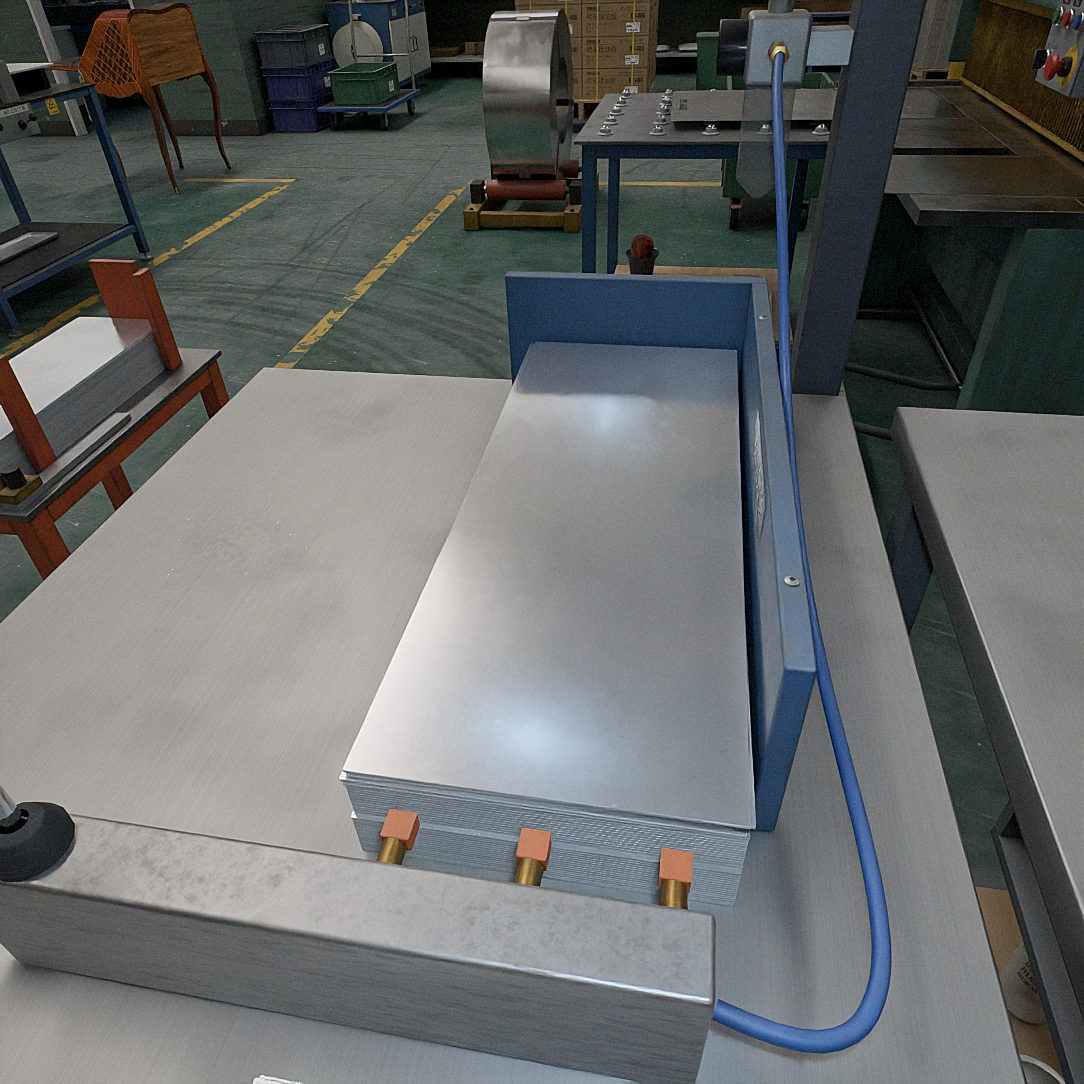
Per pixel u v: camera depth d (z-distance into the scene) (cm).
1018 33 211.4
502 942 29.5
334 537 64.9
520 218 409.0
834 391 82.2
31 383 140.1
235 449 76.8
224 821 44.2
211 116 639.0
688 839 36.9
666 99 256.2
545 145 388.2
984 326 164.4
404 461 74.0
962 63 292.6
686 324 75.4
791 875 40.5
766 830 42.4
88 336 156.4
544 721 40.8
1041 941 53.8
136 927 32.5
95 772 47.2
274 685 52.2
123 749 48.4
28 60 637.2
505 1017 31.5
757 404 56.5
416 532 65.1
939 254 265.6
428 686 42.9
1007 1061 33.6
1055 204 148.0
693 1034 29.3
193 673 53.3
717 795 36.9
